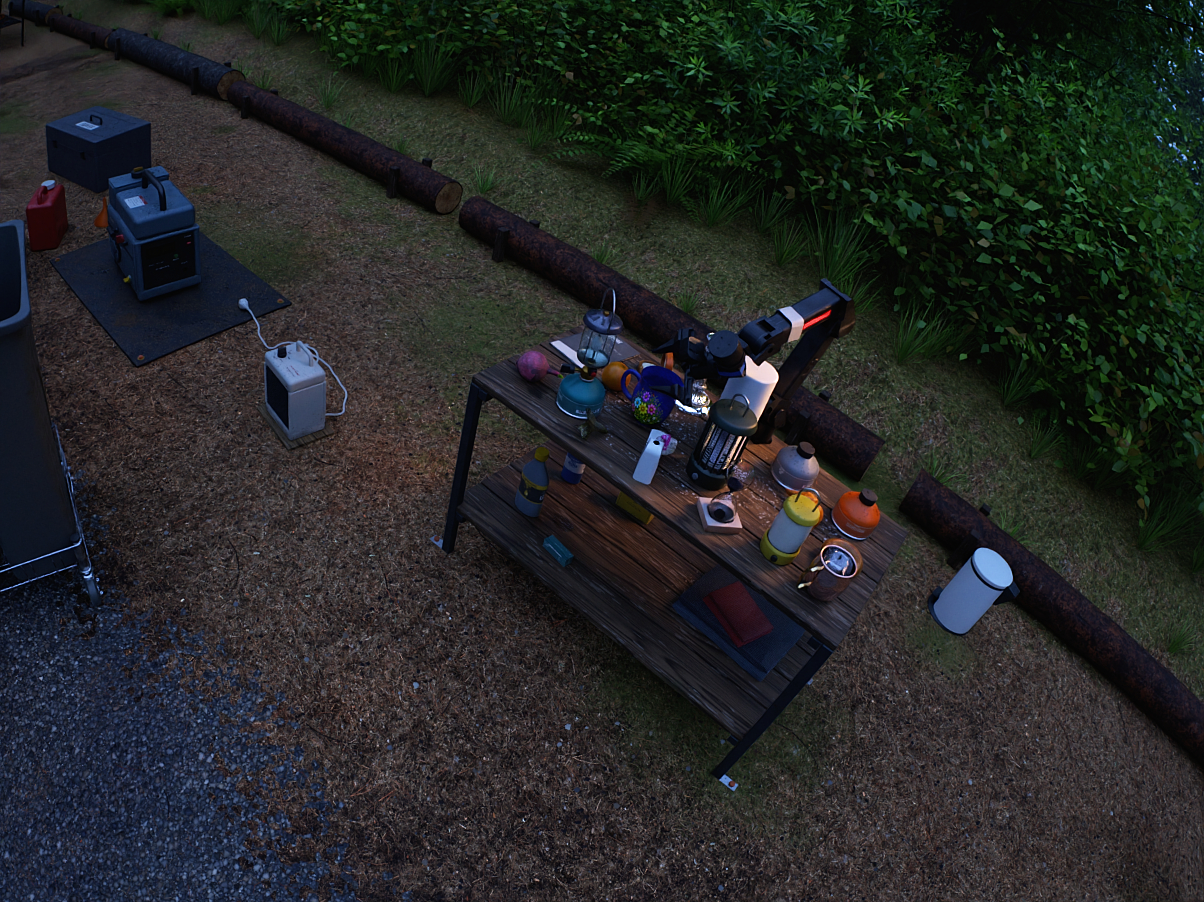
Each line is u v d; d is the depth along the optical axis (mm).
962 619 2341
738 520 1571
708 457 1599
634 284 3179
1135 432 2893
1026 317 3311
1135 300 2753
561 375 1763
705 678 1816
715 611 1895
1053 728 2179
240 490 2154
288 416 2259
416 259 3299
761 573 1508
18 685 1542
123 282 2743
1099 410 2791
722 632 1884
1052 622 2462
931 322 3269
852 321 1599
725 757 1791
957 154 3329
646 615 1916
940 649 2330
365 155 3745
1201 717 2124
